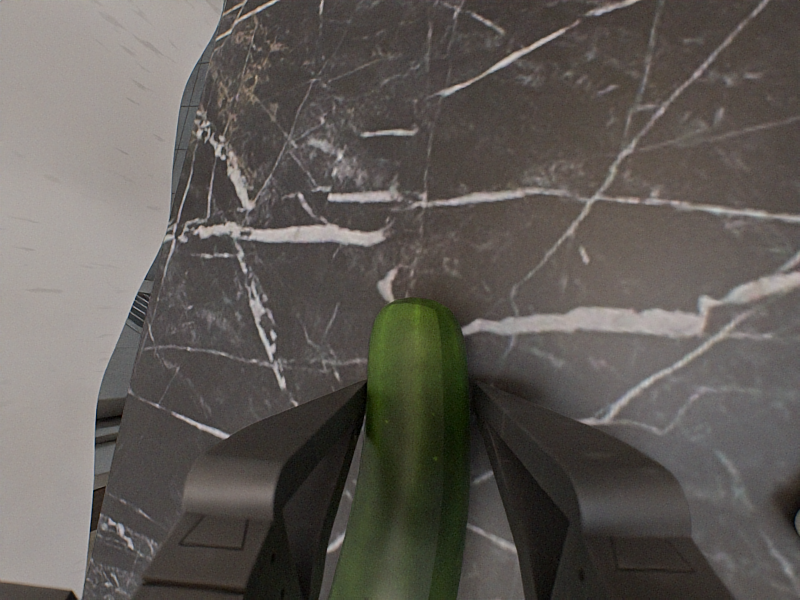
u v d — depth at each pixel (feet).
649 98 0.440
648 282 0.423
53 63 0.597
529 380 0.467
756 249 0.385
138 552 0.741
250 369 0.660
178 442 0.720
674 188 0.421
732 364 0.384
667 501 0.198
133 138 0.729
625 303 0.431
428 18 0.578
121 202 0.704
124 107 0.710
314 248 0.627
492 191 0.510
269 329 0.651
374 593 0.358
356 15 0.638
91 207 0.660
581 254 0.456
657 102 0.436
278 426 0.295
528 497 0.322
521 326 0.477
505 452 0.363
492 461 0.378
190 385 0.721
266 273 0.666
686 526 0.195
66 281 0.690
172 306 0.765
